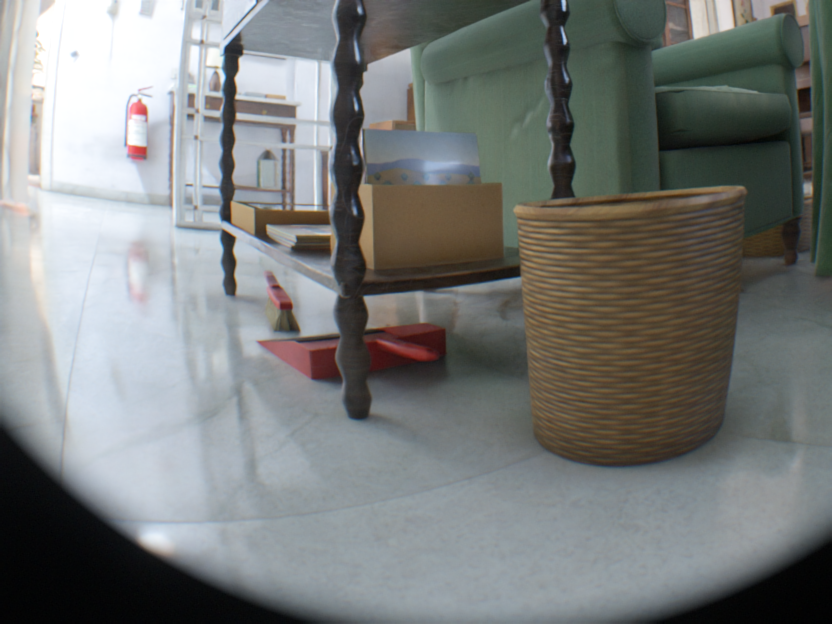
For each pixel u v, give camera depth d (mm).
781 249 1339
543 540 278
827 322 687
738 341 712
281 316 906
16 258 937
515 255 789
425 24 1083
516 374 699
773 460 334
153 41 3599
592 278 451
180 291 1055
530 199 1042
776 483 293
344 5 661
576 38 1001
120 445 332
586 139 958
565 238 475
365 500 339
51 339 542
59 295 772
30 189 2662
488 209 783
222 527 252
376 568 236
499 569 241
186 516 252
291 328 901
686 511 289
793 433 374
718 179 1001
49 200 2330
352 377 537
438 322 1016
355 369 538
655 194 657
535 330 489
